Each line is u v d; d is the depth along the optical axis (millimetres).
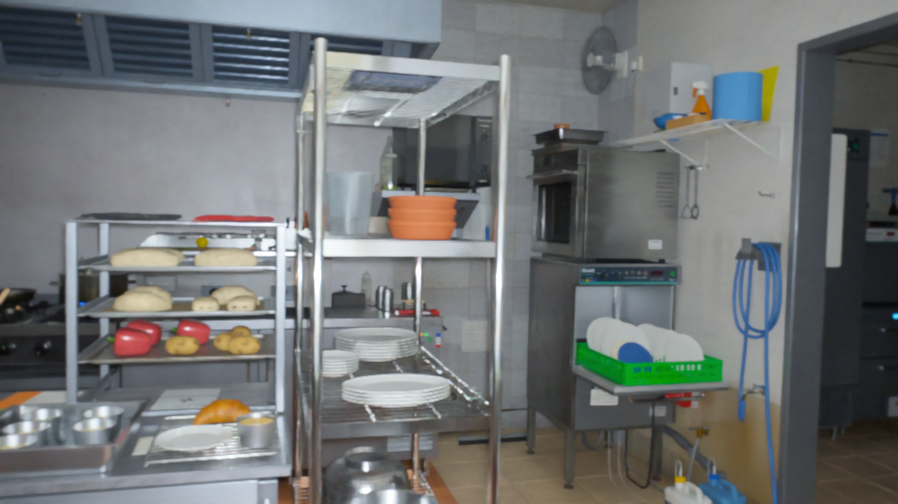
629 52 4083
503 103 1370
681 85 3273
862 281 4223
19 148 3614
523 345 4430
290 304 3346
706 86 3183
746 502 2844
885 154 5119
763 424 2948
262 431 1373
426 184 3674
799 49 2758
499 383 1398
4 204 3609
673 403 3536
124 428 1355
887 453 4108
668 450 3648
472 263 4311
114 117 3727
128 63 3502
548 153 3666
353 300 3707
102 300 1795
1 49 3312
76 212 3701
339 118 2054
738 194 3121
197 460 1352
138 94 3752
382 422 1347
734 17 3160
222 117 3873
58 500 1266
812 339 2817
